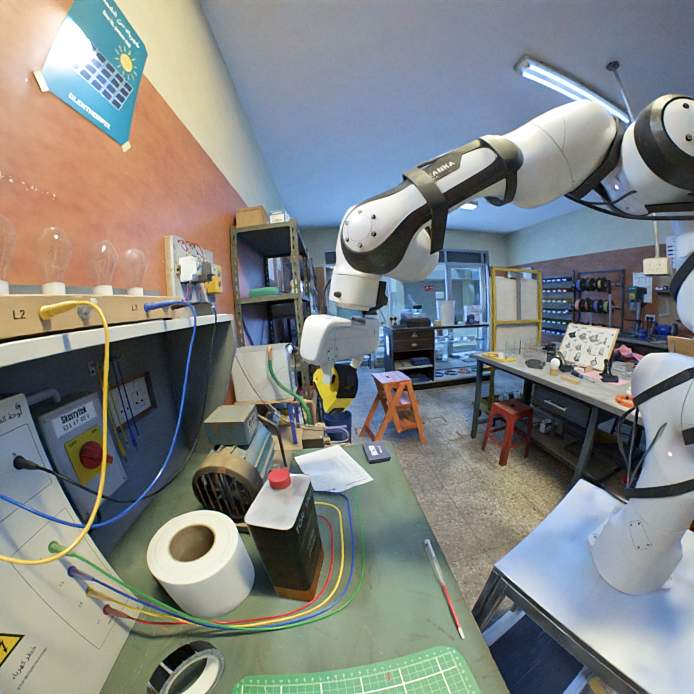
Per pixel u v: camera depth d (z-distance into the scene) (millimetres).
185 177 739
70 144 247
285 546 251
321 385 489
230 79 965
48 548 127
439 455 1947
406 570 327
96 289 287
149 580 270
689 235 126
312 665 181
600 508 347
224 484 416
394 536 406
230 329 660
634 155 127
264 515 266
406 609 257
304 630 232
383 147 2003
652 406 210
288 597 282
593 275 2858
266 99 1237
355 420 2783
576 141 163
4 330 108
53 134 202
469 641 189
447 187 228
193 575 229
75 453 250
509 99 1130
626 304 2344
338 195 3162
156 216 604
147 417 538
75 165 277
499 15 514
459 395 3209
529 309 2213
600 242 2591
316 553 327
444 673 154
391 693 140
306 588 272
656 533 159
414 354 4005
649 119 87
